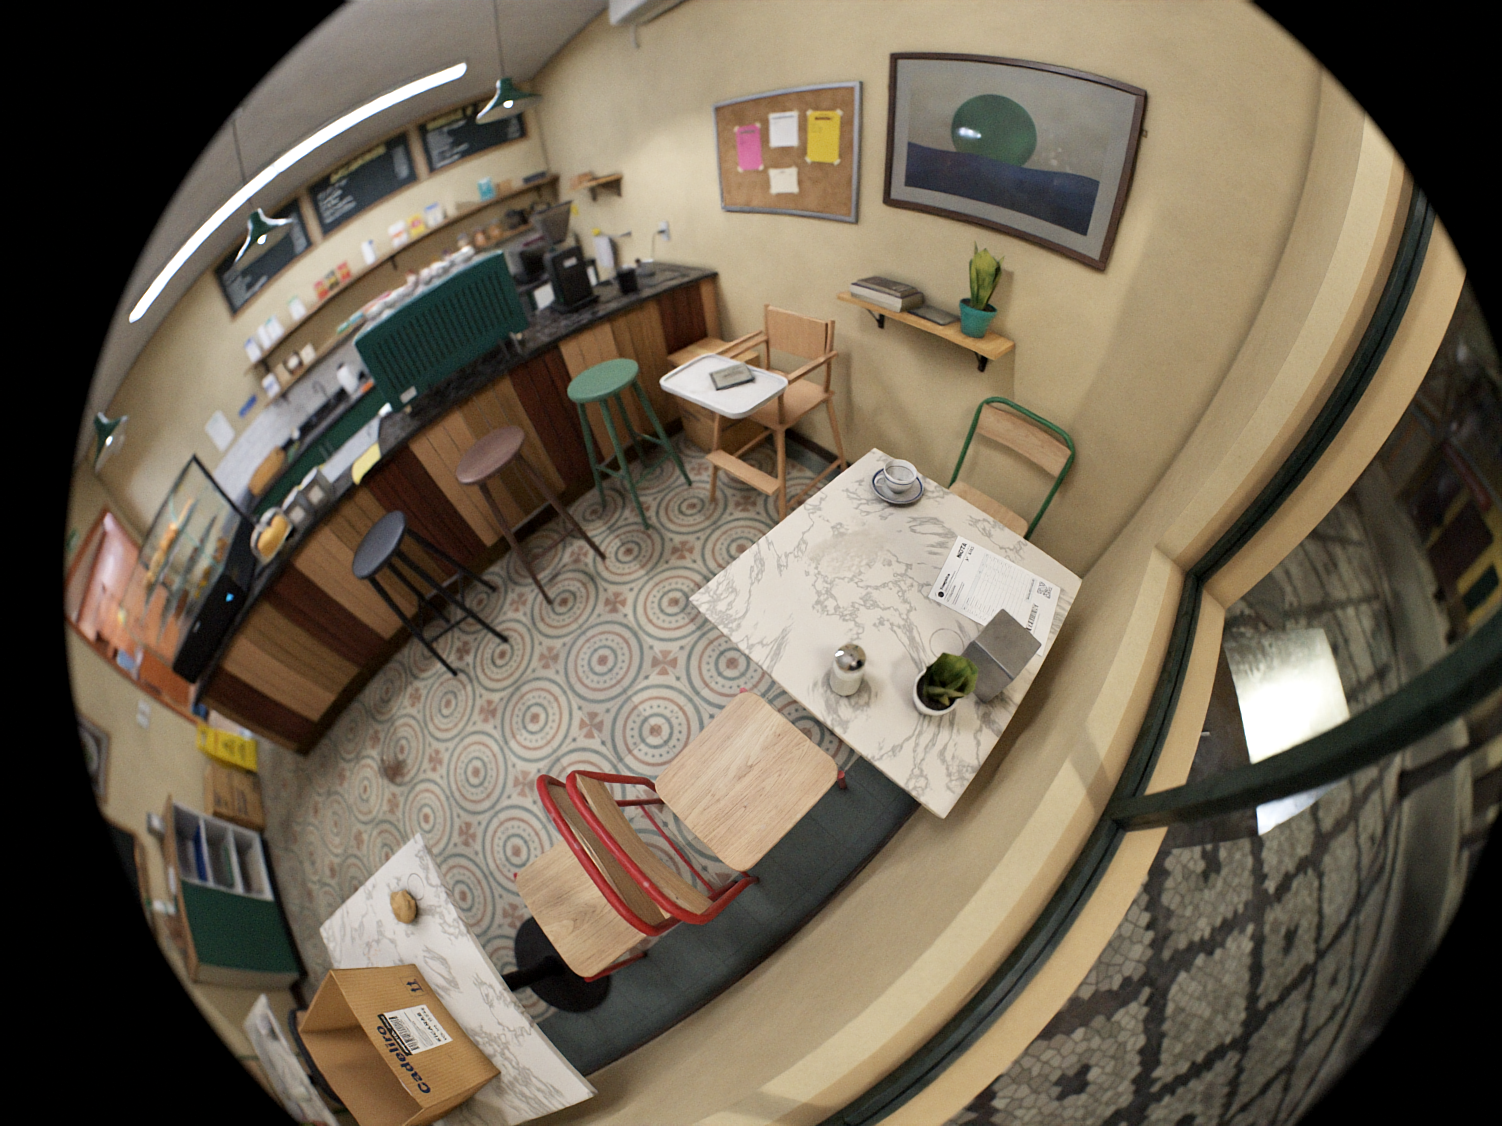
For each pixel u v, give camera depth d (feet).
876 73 2.027
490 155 4.854
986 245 3.003
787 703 5.024
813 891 3.800
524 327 4.462
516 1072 0.992
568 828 1.864
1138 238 1.908
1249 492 1.560
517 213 6.507
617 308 5.130
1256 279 1.287
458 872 3.528
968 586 3.035
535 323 5.273
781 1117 0.779
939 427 5.113
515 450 4.199
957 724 2.480
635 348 5.969
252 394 3.326
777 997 1.929
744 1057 1.261
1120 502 3.734
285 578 2.927
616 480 7.268
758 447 7.613
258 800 2.859
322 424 5.569
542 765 4.502
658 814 4.264
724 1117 0.766
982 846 1.777
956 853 2.011
